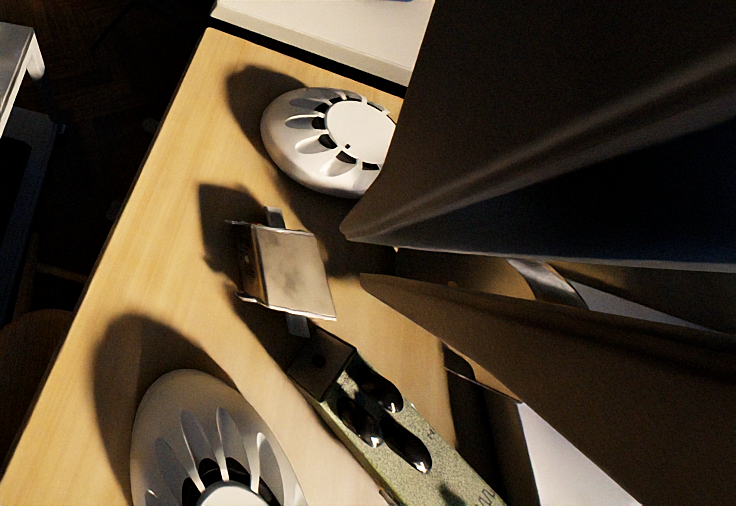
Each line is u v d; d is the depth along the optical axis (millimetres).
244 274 194
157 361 183
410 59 274
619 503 133
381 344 177
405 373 170
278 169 230
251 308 191
